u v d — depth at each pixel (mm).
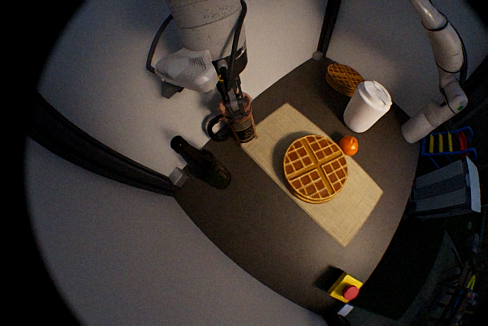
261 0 187
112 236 88
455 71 109
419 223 1108
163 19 99
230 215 357
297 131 433
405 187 385
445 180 632
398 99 481
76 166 72
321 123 448
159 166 301
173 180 344
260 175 392
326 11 346
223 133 430
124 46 80
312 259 324
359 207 364
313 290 293
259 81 428
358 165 403
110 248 73
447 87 187
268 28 277
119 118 146
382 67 428
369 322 756
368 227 348
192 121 318
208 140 421
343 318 218
